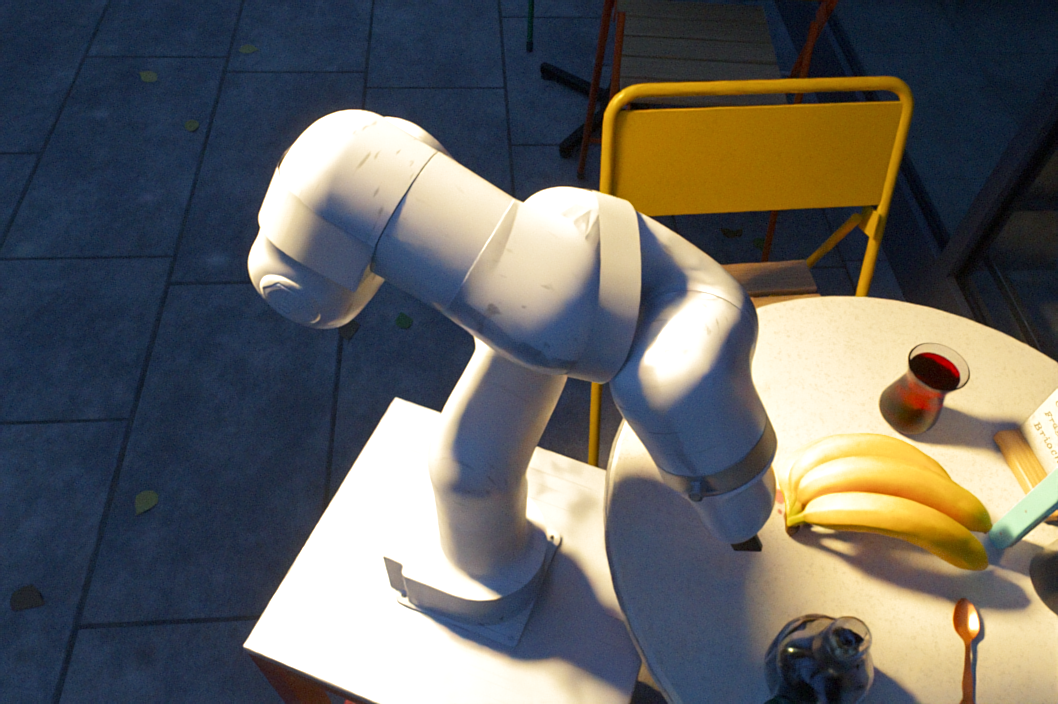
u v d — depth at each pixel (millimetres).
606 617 828
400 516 882
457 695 776
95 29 2483
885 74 2552
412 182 441
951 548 714
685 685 698
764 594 750
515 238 450
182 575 1490
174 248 1966
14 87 2296
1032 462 834
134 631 1427
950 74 2570
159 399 1711
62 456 1620
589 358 466
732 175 1148
